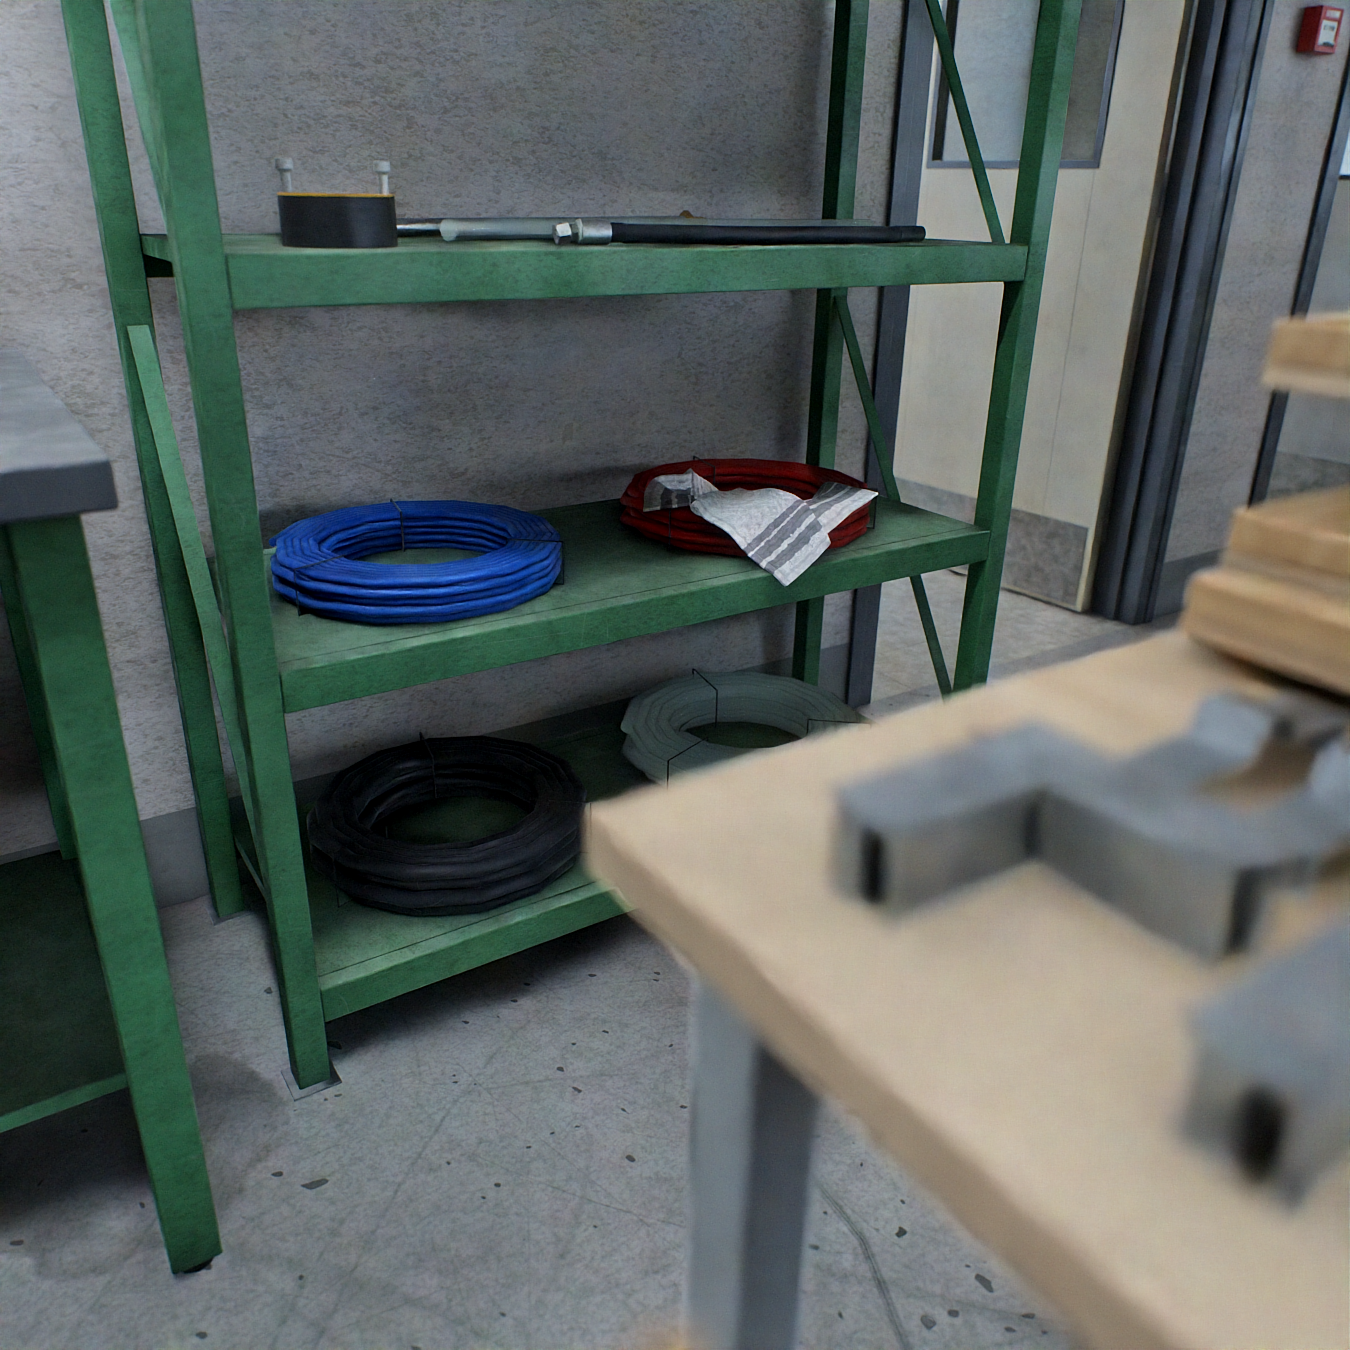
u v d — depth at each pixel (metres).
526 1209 1.240
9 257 1.353
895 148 2.011
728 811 0.376
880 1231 1.222
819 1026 0.286
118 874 0.970
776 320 2.006
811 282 1.406
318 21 1.449
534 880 1.524
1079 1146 0.246
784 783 0.395
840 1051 0.280
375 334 1.624
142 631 1.584
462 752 1.758
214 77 1.407
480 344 1.716
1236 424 2.922
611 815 0.372
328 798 1.622
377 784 1.677
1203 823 0.312
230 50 1.406
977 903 0.330
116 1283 1.148
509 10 1.575
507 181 1.655
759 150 1.870
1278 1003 0.243
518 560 1.383
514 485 1.829
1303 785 0.400
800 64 1.858
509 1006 1.546
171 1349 1.084
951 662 2.714
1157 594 2.987
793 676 2.265
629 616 1.425
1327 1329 0.207
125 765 0.941
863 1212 1.244
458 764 1.768
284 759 1.229
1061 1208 0.231
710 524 1.598
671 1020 1.526
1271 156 2.627
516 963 1.632
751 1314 0.426
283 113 1.463
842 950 0.308
